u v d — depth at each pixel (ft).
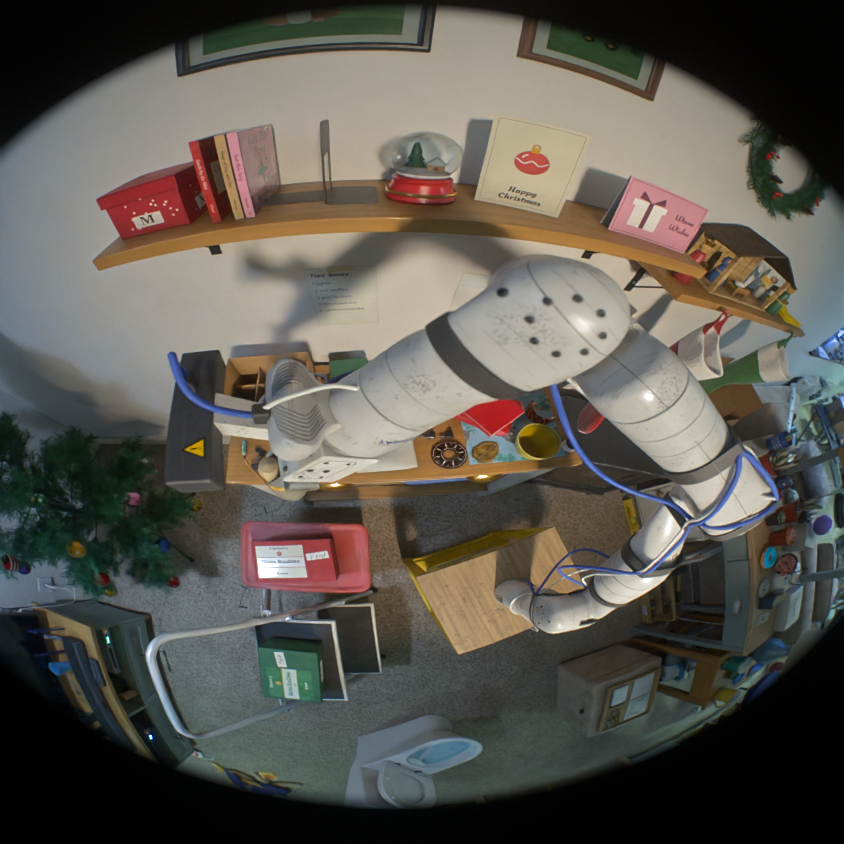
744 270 1.412
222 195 0.811
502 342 0.460
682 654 1.924
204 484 0.534
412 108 0.762
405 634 3.343
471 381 0.532
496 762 1.562
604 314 0.365
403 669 2.998
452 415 0.667
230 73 0.416
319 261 1.692
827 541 3.296
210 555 3.770
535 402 2.536
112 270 1.402
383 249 1.645
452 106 0.746
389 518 4.300
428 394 0.595
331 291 1.951
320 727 2.190
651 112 0.529
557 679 2.769
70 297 1.487
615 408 0.542
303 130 0.840
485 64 0.473
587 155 0.937
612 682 1.894
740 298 1.399
